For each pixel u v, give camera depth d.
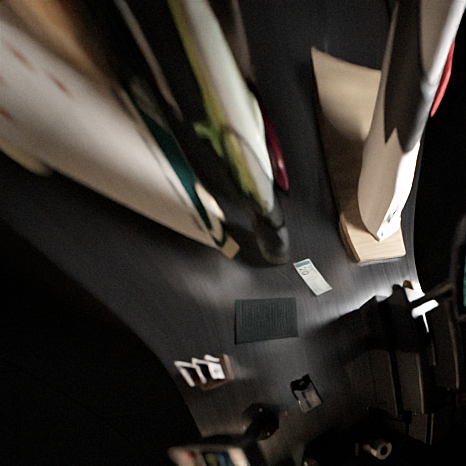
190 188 0.285
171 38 0.290
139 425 0.843
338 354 0.463
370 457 0.560
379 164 0.361
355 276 0.456
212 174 0.296
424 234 1.494
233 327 0.326
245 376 0.358
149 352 0.823
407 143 0.344
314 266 0.392
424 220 1.483
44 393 0.765
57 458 0.797
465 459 2.508
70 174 0.252
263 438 0.388
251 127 0.269
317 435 0.461
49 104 0.252
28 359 0.750
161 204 0.273
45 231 0.245
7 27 0.249
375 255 0.460
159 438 0.876
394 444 0.607
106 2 0.273
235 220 0.307
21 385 0.753
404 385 0.425
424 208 1.478
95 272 0.253
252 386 0.369
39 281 0.746
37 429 0.774
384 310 0.394
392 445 0.603
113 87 0.265
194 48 0.249
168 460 0.905
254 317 0.344
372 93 0.408
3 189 0.241
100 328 0.779
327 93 0.363
